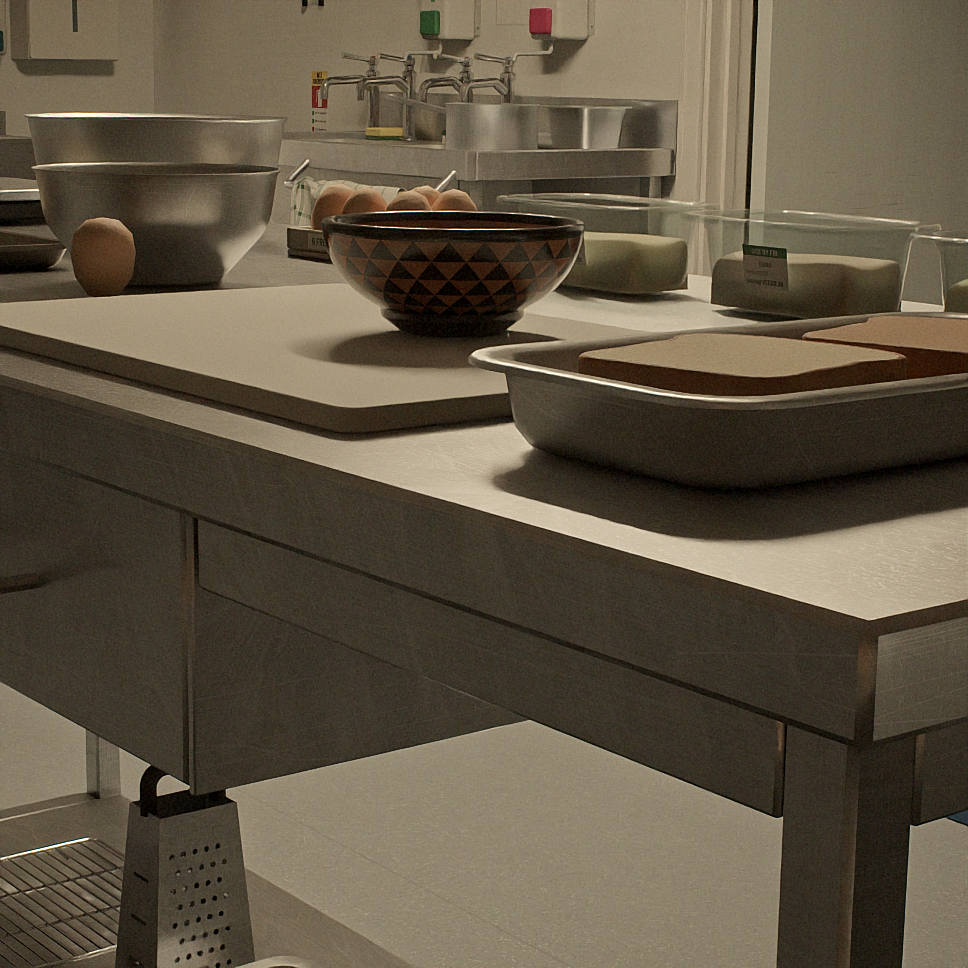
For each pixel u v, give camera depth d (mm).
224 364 1026
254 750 1019
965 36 4894
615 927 2613
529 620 730
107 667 1061
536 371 821
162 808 1921
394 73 5400
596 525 730
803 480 806
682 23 4501
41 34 6008
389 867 2798
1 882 2210
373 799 3058
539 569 722
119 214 1436
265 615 1010
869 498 784
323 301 1310
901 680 616
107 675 1062
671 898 2708
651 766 731
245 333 1146
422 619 833
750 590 645
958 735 684
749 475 782
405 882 2748
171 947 1874
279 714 1025
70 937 2074
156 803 1876
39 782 3108
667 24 4574
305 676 1031
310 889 2719
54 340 1115
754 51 4816
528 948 2547
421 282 1098
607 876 2779
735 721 694
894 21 4737
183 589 991
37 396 1024
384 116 5422
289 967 1857
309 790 3092
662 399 765
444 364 1038
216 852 1894
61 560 1090
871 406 809
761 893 2729
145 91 6387
